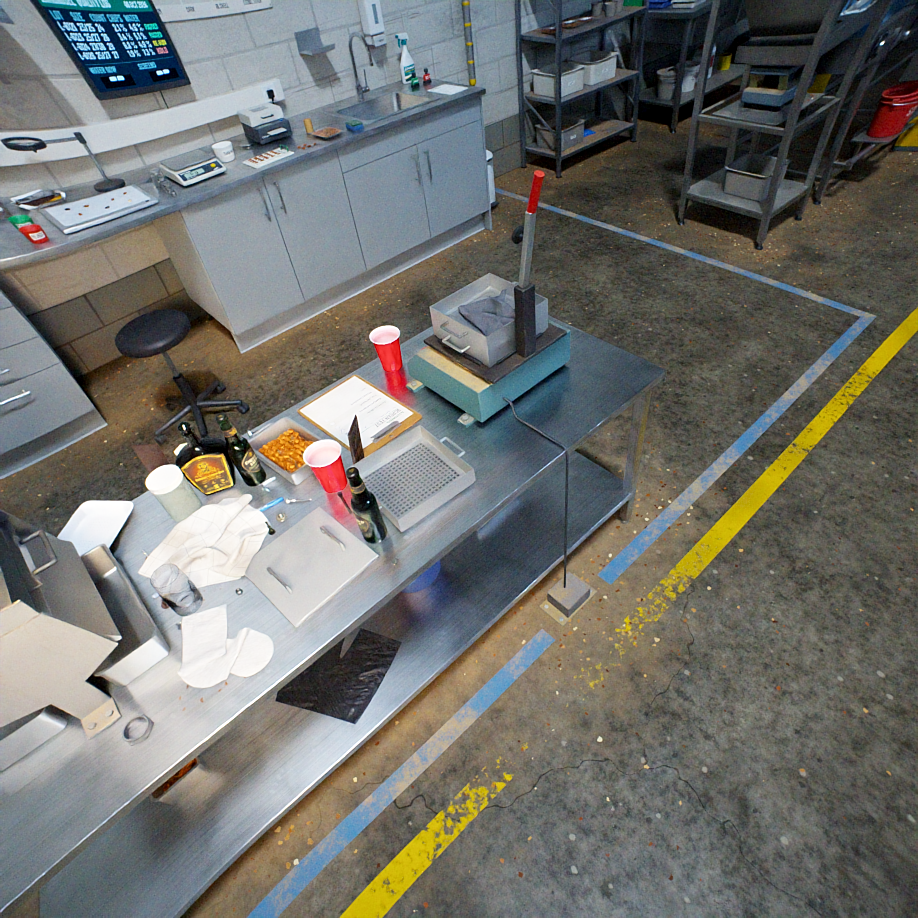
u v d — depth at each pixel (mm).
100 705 1163
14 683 1017
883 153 4462
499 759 1747
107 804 1049
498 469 1526
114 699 1180
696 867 1516
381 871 1571
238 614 1295
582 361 1809
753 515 2272
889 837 1547
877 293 3225
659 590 2086
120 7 2750
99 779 1078
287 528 1453
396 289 3721
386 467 1553
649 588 2095
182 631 1271
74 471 2809
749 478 2400
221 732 1134
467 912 1494
